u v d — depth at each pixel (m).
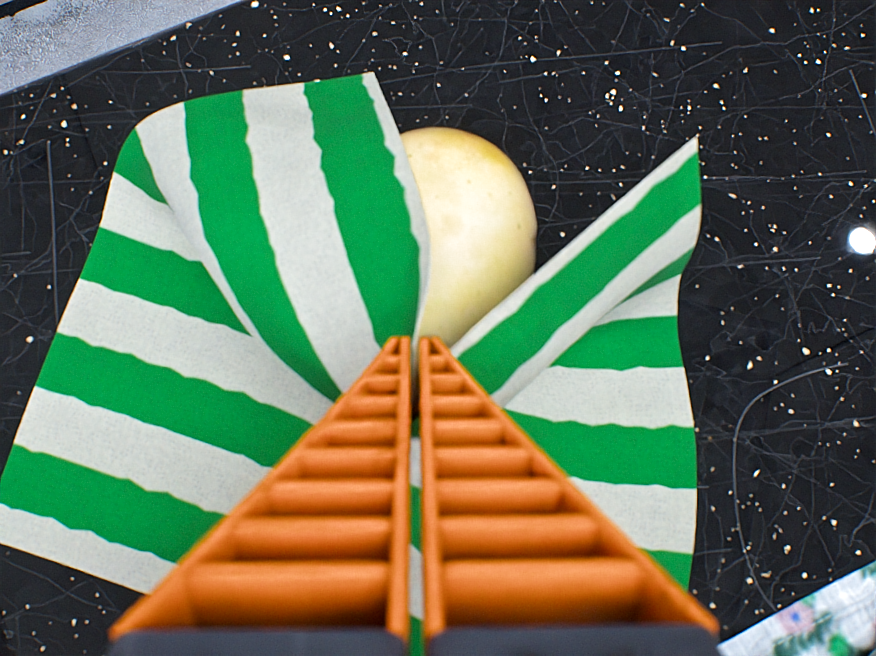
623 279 0.164
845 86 0.249
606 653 0.067
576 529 0.086
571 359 0.222
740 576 0.209
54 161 0.238
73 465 0.213
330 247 0.169
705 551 0.211
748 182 0.240
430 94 0.246
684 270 0.232
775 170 0.241
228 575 0.077
